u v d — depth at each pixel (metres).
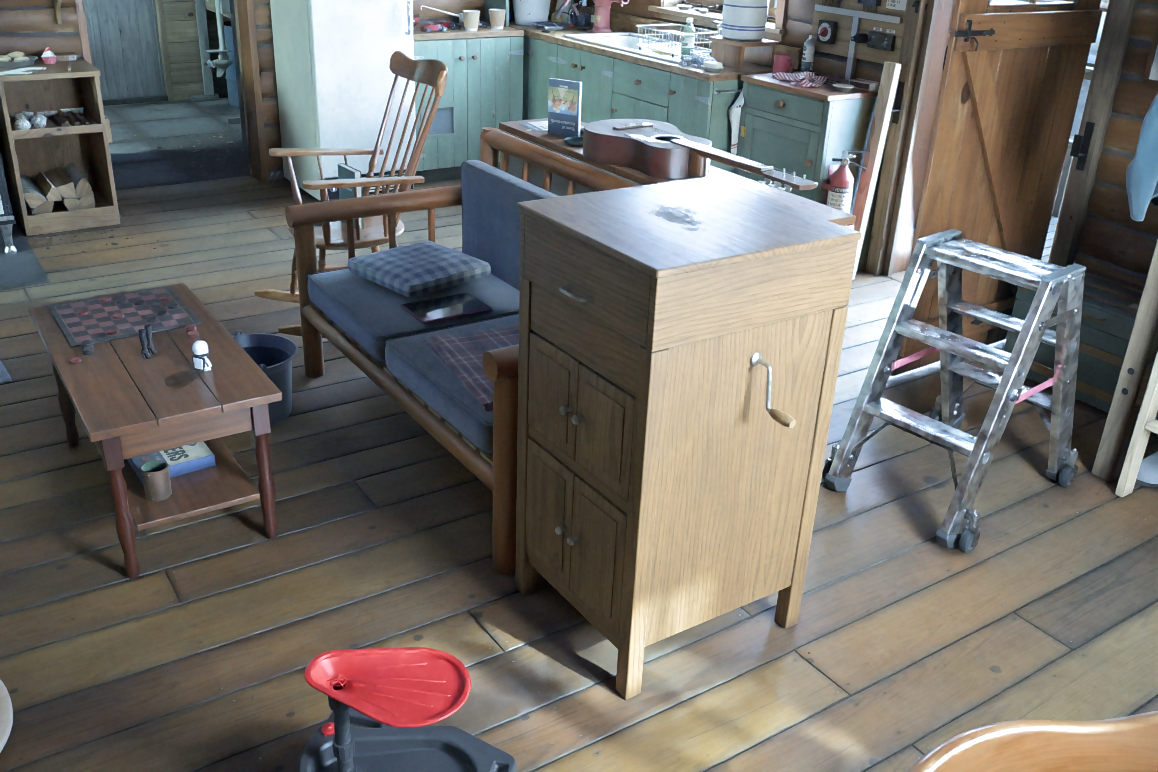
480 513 3.072
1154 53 3.843
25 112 5.227
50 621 2.540
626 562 2.246
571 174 3.443
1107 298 3.841
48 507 2.995
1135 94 3.955
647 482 2.136
